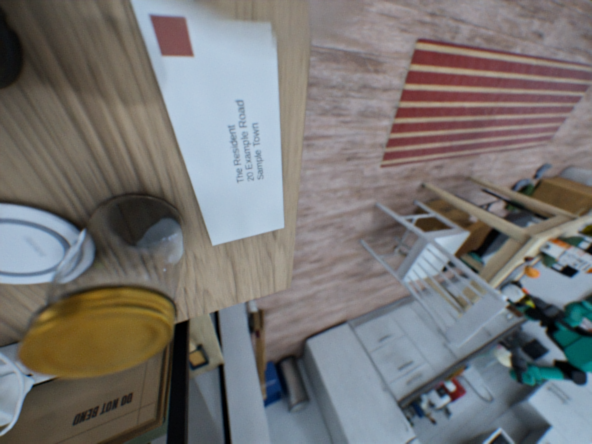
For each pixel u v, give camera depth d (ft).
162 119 0.610
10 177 0.552
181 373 1.238
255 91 0.658
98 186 0.640
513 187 7.715
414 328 8.552
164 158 0.668
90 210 0.667
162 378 1.461
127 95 0.553
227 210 0.854
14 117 0.497
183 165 0.701
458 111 4.428
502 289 4.412
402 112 3.870
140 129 0.603
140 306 0.415
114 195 0.670
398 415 6.172
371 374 6.984
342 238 5.344
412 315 9.028
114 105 0.554
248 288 1.195
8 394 0.724
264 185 0.857
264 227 0.981
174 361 1.285
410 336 8.268
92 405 1.227
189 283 1.000
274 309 5.951
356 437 5.726
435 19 3.171
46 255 0.663
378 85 3.402
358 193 4.644
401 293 9.431
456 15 3.265
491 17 3.523
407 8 2.930
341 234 5.233
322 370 6.972
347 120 3.533
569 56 4.881
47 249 0.654
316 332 8.077
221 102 0.639
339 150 3.808
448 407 8.027
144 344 0.462
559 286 8.254
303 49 0.652
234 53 0.586
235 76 0.616
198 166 0.715
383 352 7.702
